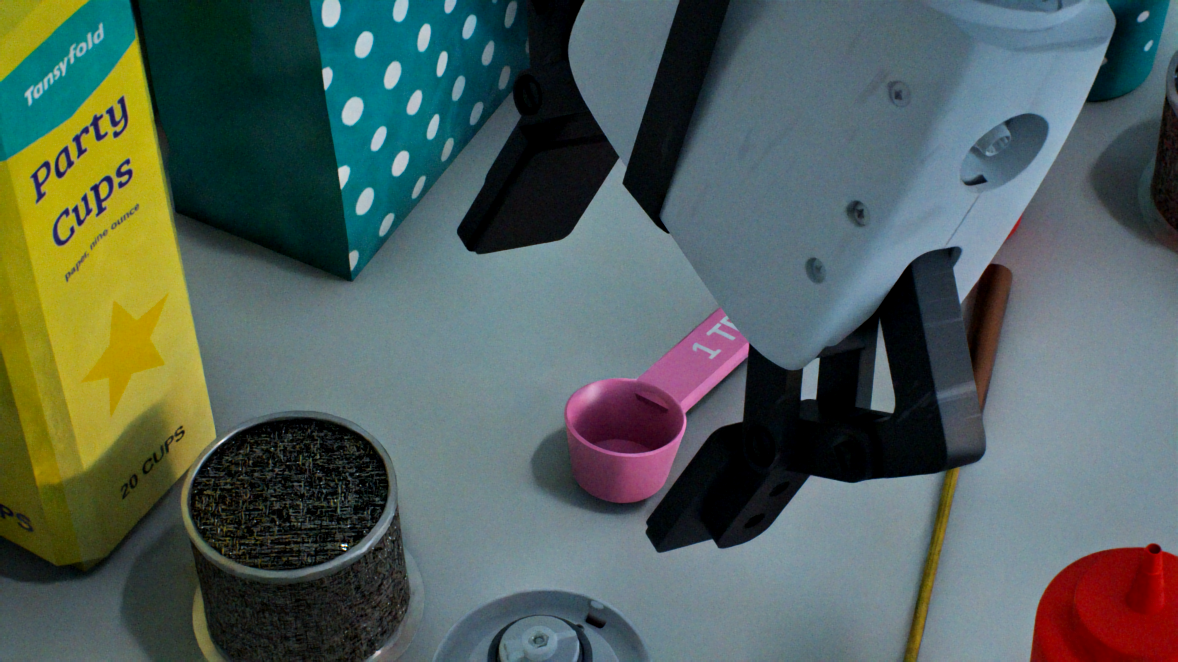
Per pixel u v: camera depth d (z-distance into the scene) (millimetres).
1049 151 599
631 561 1005
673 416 1020
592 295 1090
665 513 662
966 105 572
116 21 884
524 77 682
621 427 1035
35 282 901
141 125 918
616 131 646
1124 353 1061
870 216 590
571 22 683
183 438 1014
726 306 628
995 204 602
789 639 980
